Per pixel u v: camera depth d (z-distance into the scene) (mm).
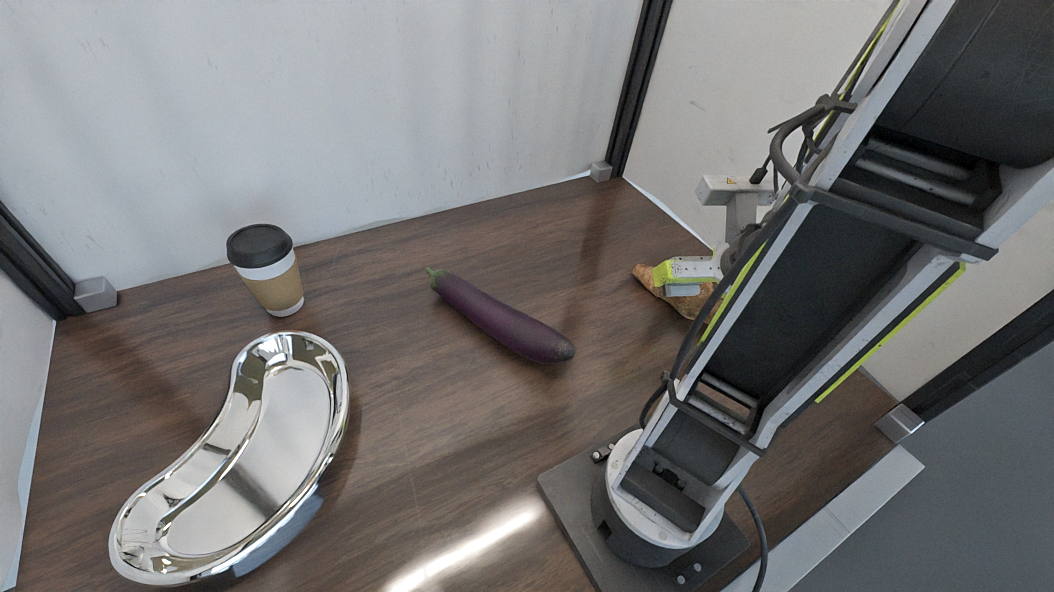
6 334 423
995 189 147
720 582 382
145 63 424
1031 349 387
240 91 479
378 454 434
